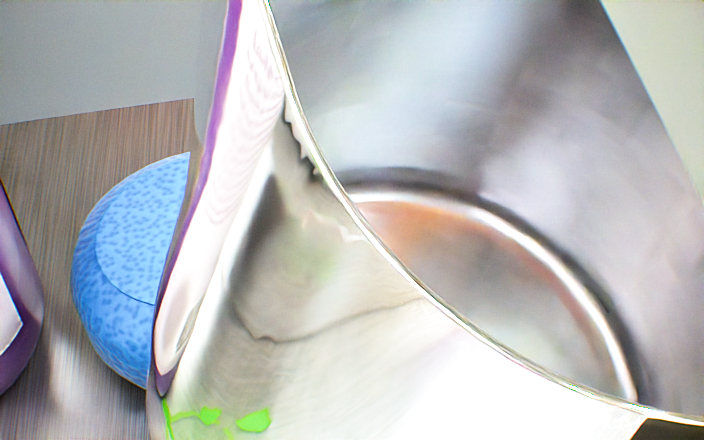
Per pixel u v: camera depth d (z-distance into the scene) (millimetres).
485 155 227
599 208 224
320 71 197
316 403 135
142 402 328
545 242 237
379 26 192
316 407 135
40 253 368
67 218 376
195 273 153
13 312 323
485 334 110
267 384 141
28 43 798
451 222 238
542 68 205
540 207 233
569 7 191
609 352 232
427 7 191
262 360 140
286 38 177
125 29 795
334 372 129
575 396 110
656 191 211
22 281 328
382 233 234
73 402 330
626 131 207
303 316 128
